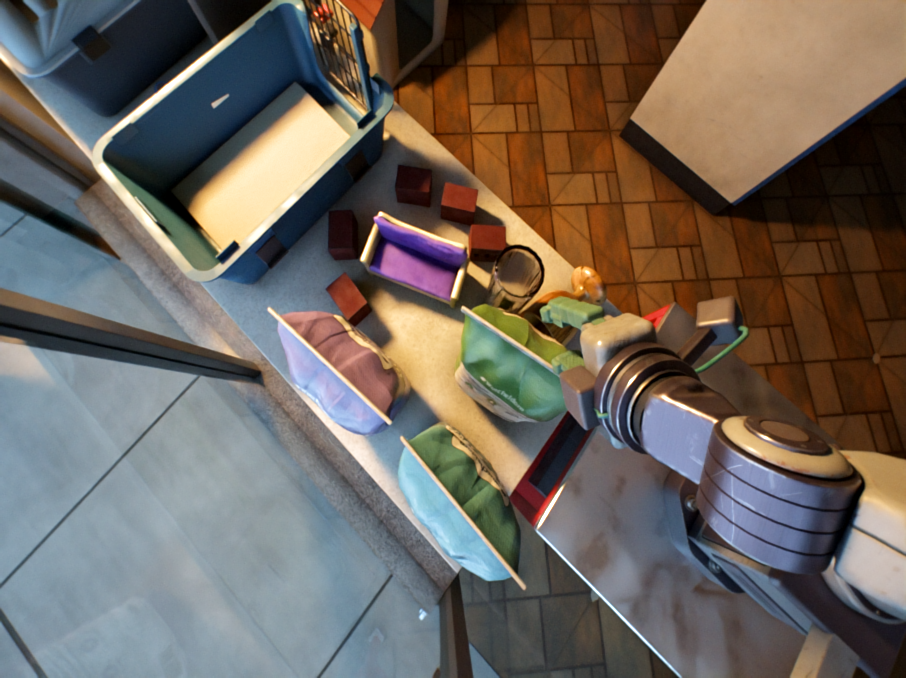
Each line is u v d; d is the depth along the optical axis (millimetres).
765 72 1116
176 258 551
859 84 991
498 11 1756
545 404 428
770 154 1255
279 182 700
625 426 222
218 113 688
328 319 442
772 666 593
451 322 689
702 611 606
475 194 693
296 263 700
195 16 755
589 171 1588
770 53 1078
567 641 1198
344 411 416
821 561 135
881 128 1715
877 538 123
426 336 681
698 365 697
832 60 997
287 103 738
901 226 1604
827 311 1499
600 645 1200
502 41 1718
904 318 1509
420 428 645
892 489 126
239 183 695
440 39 1661
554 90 1672
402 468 403
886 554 121
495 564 378
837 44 970
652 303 1469
